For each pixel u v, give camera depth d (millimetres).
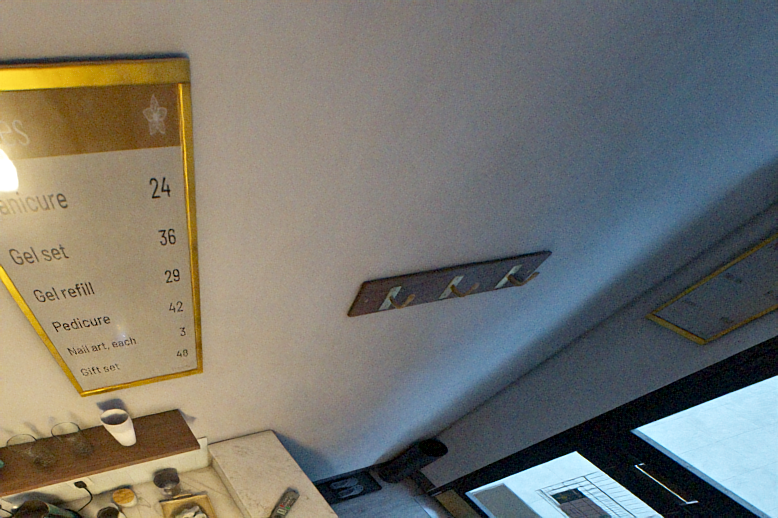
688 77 443
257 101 338
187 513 1087
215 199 412
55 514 948
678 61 421
